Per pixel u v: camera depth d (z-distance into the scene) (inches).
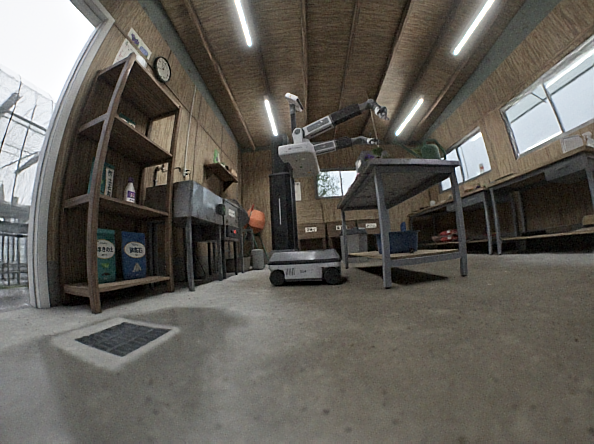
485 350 13.16
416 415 8.85
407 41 78.16
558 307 13.90
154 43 55.25
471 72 87.59
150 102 53.20
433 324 22.23
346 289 51.85
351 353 18.96
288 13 67.69
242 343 22.92
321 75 108.02
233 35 76.68
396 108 135.09
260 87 115.42
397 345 18.99
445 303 29.01
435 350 16.11
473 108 97.87
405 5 57.91
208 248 103.30
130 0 35.54
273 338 24.44
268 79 109.42
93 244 29.66
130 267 45.98
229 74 101.84
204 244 107.62
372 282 57.65
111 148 45.14
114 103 32.40
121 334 21.70
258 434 8.97
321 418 10.27
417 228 170.80
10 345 9.64
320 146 79.36
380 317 28.47
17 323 14.60
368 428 8.78
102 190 38.05
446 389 10.33
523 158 69.00
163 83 66.97
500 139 82.45
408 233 60.65
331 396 12.52
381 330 23.69
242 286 65.90
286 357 19.28
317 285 61.31
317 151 79.47
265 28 75.06
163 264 71.19
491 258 67.22
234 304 42.46
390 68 95.46
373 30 75.00
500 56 62.04
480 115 93.36
